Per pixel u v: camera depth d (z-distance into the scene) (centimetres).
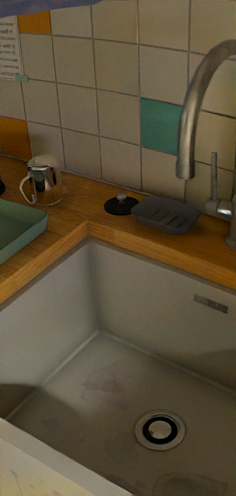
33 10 62.1
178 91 91.6
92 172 116.4
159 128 99.4
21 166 123.2
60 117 110.6
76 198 112.3
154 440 106.6
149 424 109.0
